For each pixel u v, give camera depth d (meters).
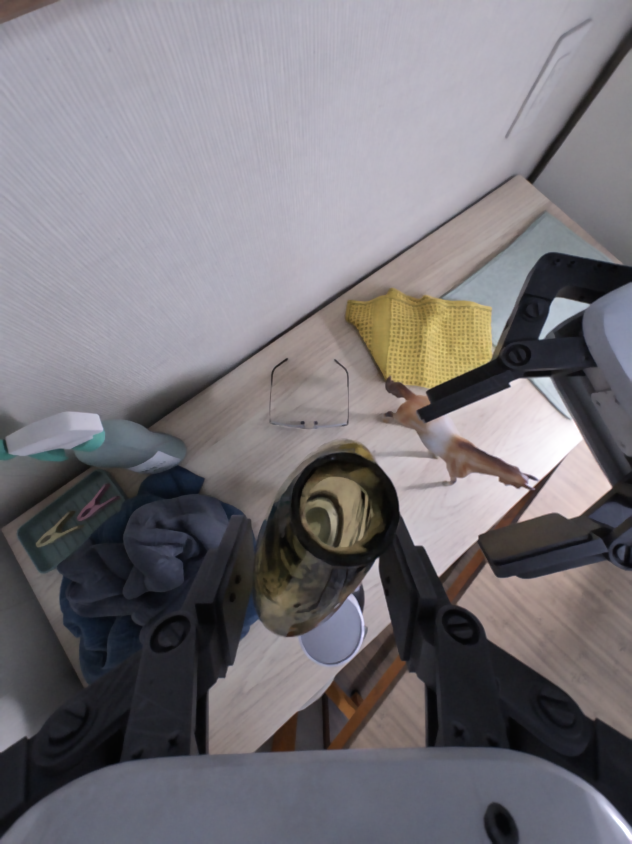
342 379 0.527
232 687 0.416
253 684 0.417
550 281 0.123
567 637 0.512
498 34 0.327
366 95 0.284
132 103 0.187
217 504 0.444
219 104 0.216
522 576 0.123
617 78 0.520
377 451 0.499
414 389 0.526
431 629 0.081
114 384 0.378
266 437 0.500
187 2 0.169
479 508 0.481
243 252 0.341
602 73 0.550
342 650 0.220
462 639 0.074
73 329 0.283
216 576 0.087
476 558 0.573
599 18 0.417
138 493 0.467
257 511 0.472
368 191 0.395
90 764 0.061
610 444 0.137
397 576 0.096
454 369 0.523
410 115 0.338
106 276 0.263
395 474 0.491
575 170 0.637
